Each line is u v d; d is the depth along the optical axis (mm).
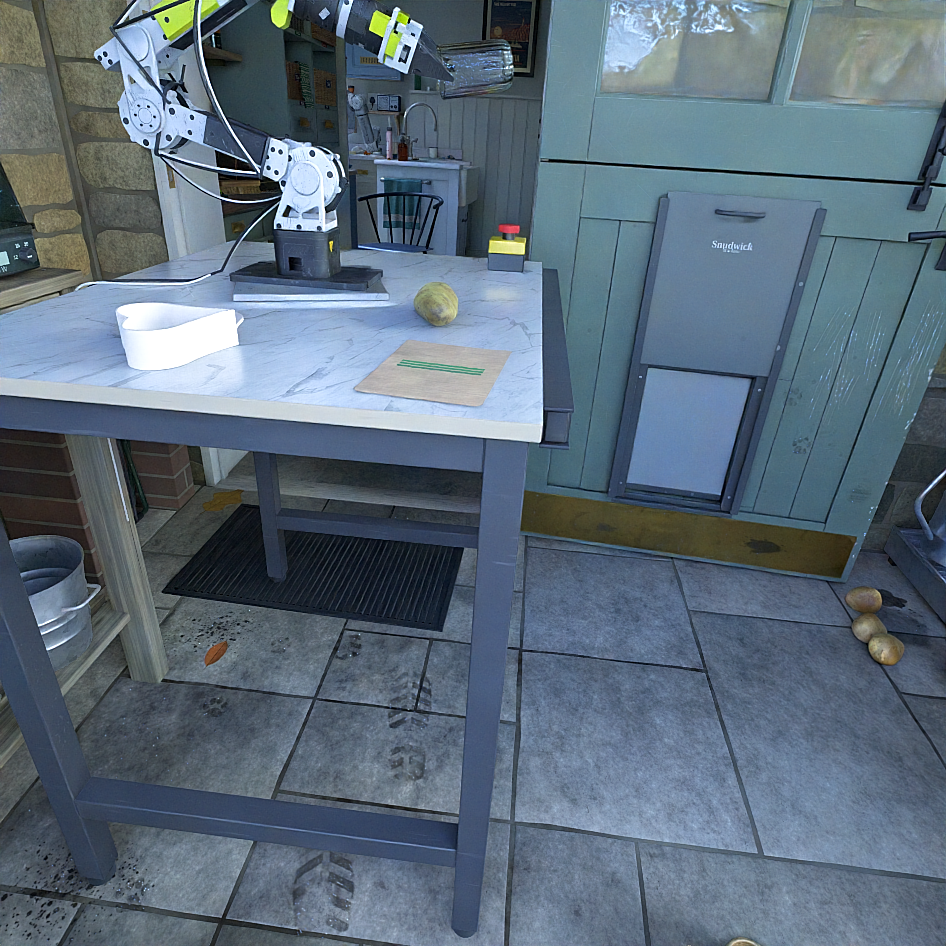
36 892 1008
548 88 1412
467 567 1823
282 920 988
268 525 1627
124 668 1426
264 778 1201
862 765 1297
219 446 614
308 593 1675
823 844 1143
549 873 1073
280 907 1005
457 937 980
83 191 1763
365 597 1678
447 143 5664
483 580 657
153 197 1750
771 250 1460
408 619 1605
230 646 1500
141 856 1063
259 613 1606
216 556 1796
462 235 5294
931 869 1113
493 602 669
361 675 1441
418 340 767
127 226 1791
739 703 1426
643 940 990
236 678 1414
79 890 1011
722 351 1582
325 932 978
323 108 3107
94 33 1569
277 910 1001
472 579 1775
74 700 1339
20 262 923
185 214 1793
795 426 1655
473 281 1097
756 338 1553
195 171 1845
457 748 1282
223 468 2176
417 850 887
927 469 1861
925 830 1177
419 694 1404
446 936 980
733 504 1759
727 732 1355
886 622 1703
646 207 1482
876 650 1546
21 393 598
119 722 1296
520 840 1121
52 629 1104
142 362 623
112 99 1638
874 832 1169
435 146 5685
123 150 1691
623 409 1696
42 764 882
